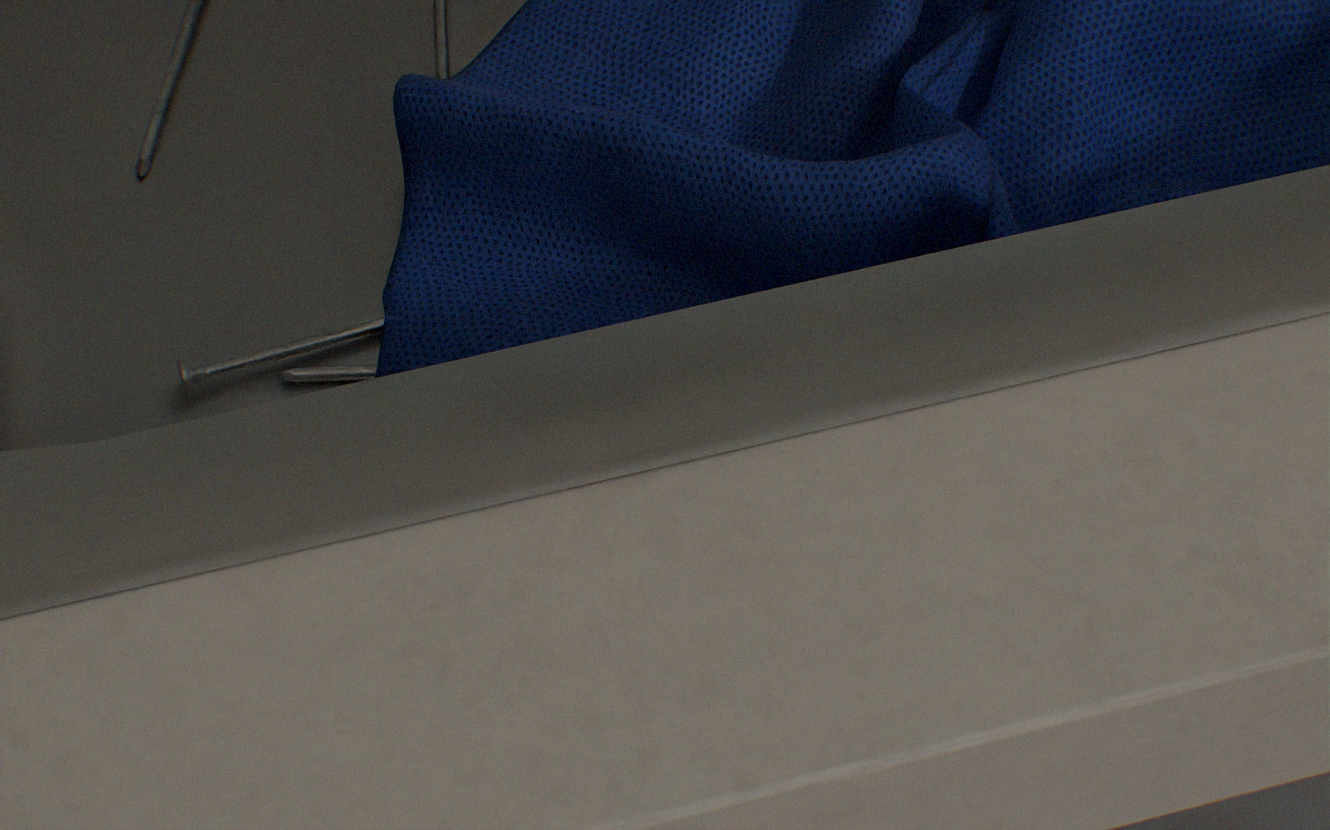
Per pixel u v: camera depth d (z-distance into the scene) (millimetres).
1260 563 407
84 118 695
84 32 713
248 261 666
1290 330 432
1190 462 418
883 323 433
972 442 422
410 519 417
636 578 410
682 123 684
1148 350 430
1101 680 397
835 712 396
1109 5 652
